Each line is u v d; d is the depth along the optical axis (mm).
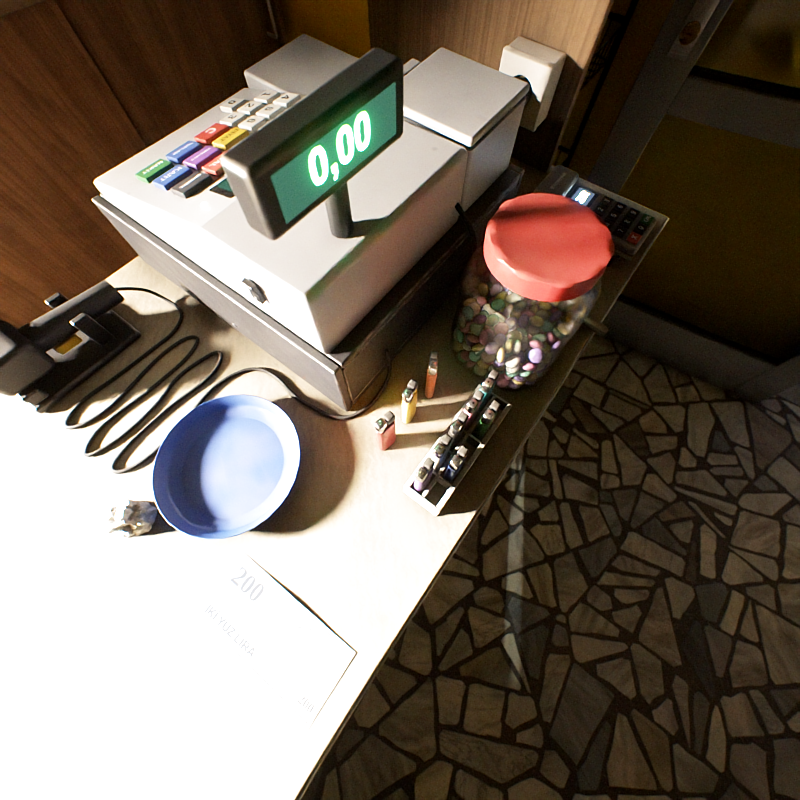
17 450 465
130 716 363
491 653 1146
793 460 1402
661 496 1343
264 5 1464
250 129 454
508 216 370
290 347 422
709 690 1122
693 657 1152
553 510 1319
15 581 408
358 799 1016
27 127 1128
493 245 354
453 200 441
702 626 1185
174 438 456
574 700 1104
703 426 1452
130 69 1251
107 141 1279
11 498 442
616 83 1108
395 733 1068
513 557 1256
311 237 351
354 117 270
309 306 329
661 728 1086
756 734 1088
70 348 500
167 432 475
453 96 428
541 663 1139
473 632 1168
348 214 330
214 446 464
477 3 566
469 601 1203
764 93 856
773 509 1331
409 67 452
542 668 1134
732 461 1398
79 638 387
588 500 1334
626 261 598
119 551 419
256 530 429
